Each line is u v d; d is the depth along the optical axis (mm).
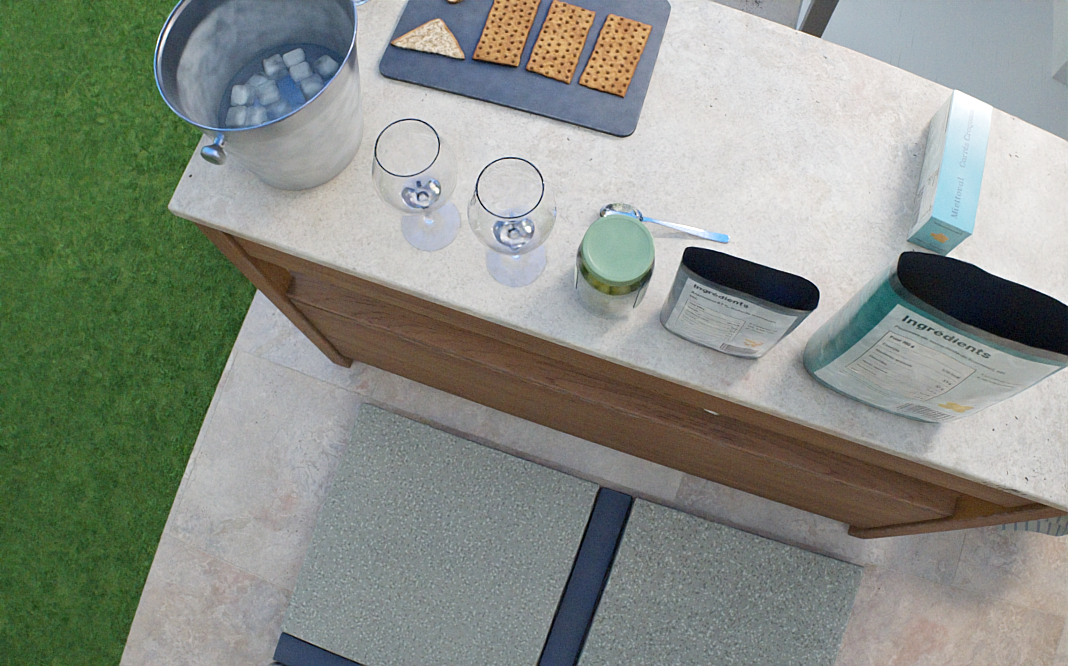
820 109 952
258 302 1735
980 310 691
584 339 883
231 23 837
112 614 1576
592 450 1651
